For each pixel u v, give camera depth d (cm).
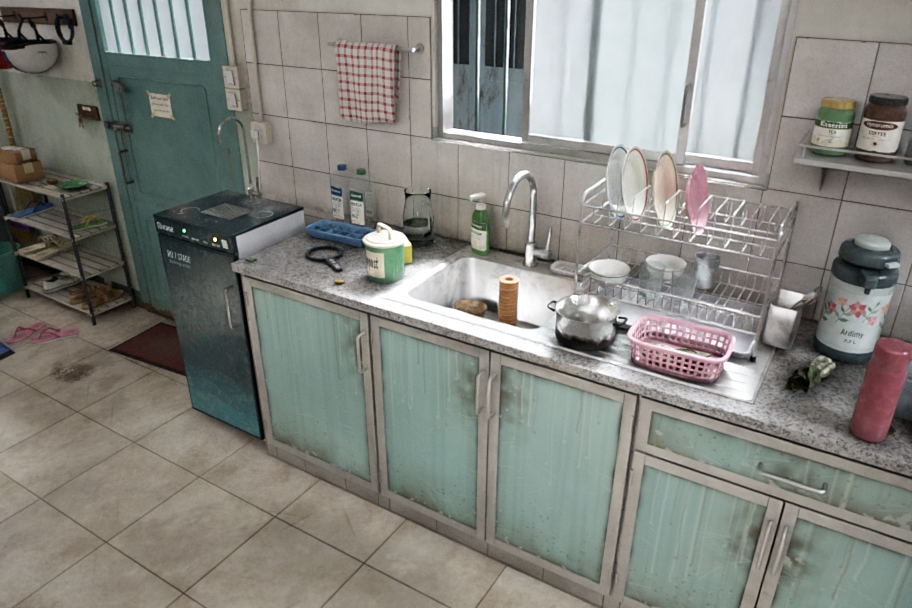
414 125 248.6
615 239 224.1
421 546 235.2
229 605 213.2
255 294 241.1
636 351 183.3
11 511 248.9
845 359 178.5
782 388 168.9
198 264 256.4
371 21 241.6
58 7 333.5
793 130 184.6
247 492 258.8
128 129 337.5
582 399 184.1
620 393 176.5
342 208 267.8
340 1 246.3
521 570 224.4
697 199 190.1
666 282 203.4
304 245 253.1
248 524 244.1
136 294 393.6
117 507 251.3
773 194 193.4
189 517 247.0
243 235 244.6
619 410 179.1
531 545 215.4
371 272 223.2
